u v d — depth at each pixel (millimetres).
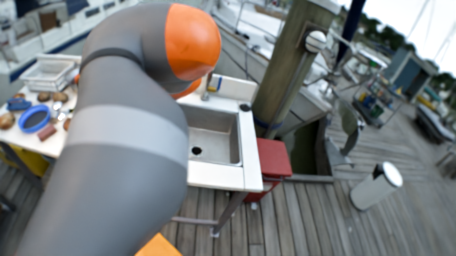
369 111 3586
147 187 121
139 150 124
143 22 207
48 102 707
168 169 140
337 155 1548
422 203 2106
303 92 1905
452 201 2379
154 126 142
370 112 3517
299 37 935
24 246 67
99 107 126
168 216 146
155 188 126
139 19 206
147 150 129
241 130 916
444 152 4351
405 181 2407
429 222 1825
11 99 548
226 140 1070
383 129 3567
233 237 1349
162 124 150
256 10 3954
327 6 801
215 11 5044
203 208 1471
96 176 102
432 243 1540
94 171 103
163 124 151
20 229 806
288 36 1005
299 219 1583
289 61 1073
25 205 943
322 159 2405
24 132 545
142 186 118
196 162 720
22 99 580
